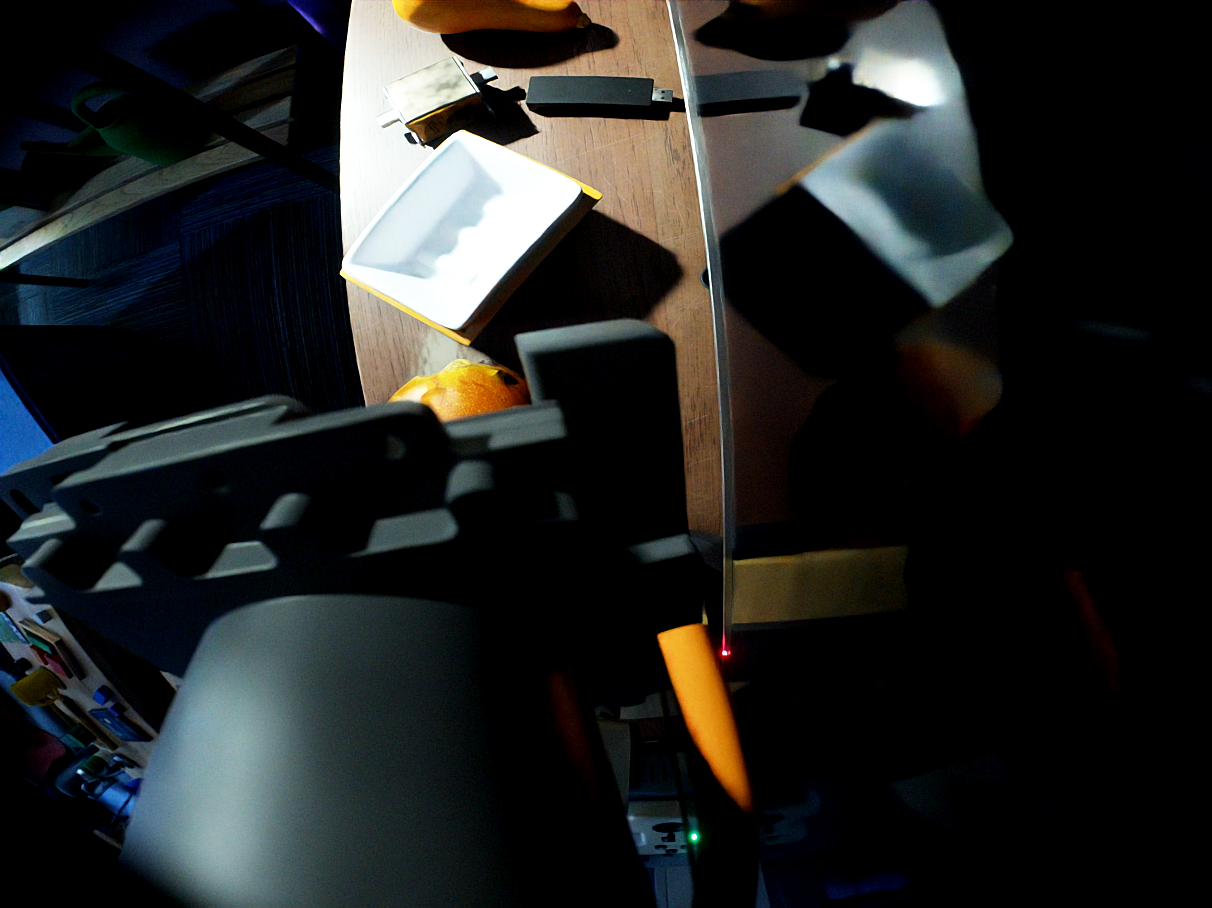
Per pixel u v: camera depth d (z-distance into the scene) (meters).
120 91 0.287
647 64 0.210
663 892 0.428
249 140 0.409
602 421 0.064
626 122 0.223
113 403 0.696
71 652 0.518
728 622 0.234
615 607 0.055
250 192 0.703
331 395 0.831
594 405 0.062
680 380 0.269
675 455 0.072
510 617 0.051
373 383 0.270
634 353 0.059
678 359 0.266
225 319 0.782
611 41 0.205
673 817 0.291
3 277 0.516
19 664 0.532
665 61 0.210
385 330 0.260
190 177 0.482
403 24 0.195
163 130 0.388
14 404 0.512
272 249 0.742
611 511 0.076
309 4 0.321
